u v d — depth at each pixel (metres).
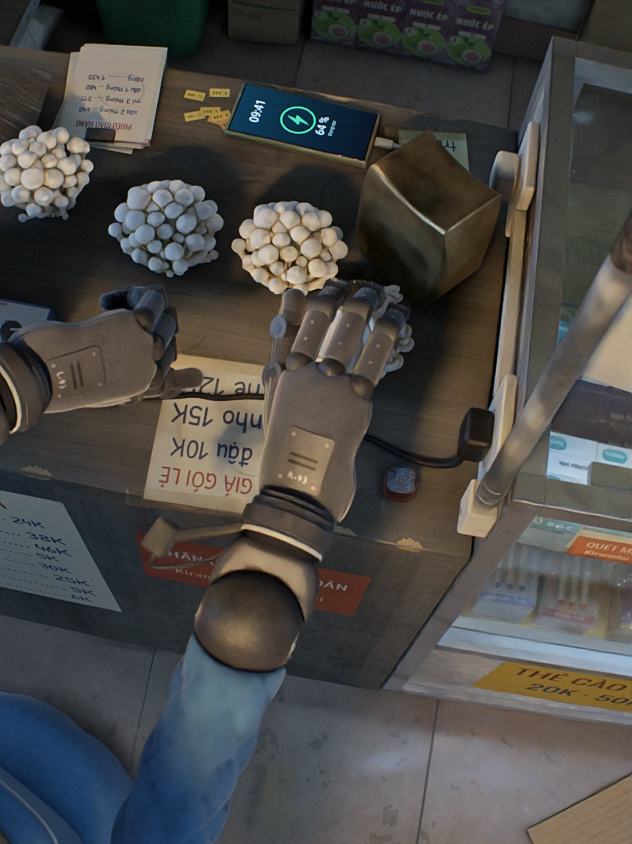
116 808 1.372
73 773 1.376
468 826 1.553
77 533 1.098
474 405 1.005
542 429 0.705
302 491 0.719
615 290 0.542
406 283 1.025
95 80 1.134
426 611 1.133
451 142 1.137
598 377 0.830
